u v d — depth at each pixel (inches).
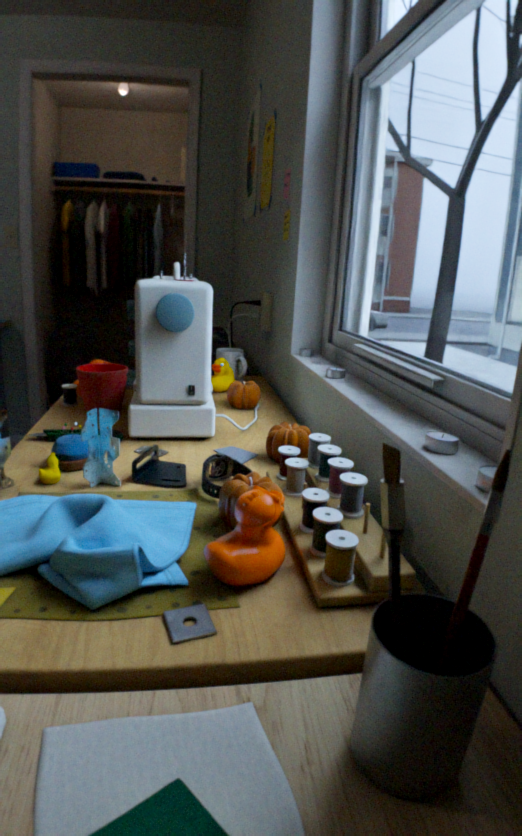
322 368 40.60
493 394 21.99
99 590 17.20
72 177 140.81
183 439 35.81
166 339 33.15
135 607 17.66
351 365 39.39
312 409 40.02
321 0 39.32
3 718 12.45
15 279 99.20
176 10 85.86
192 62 93.49
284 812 10.95
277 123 55.92
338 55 40.88
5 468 28.88
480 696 10.71
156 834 9.40
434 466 20.44
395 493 11.93
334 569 18.74
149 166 154.42
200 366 34.04
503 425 21.23
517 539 15.30
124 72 91.61
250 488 22.80
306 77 42.41
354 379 36.86
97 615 17.06
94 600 17.10
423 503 21.60
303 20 43.32
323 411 36.93
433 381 26.07
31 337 102.55
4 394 102.11
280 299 53.46
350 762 12.43
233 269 102.81
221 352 52.84
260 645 16.24
